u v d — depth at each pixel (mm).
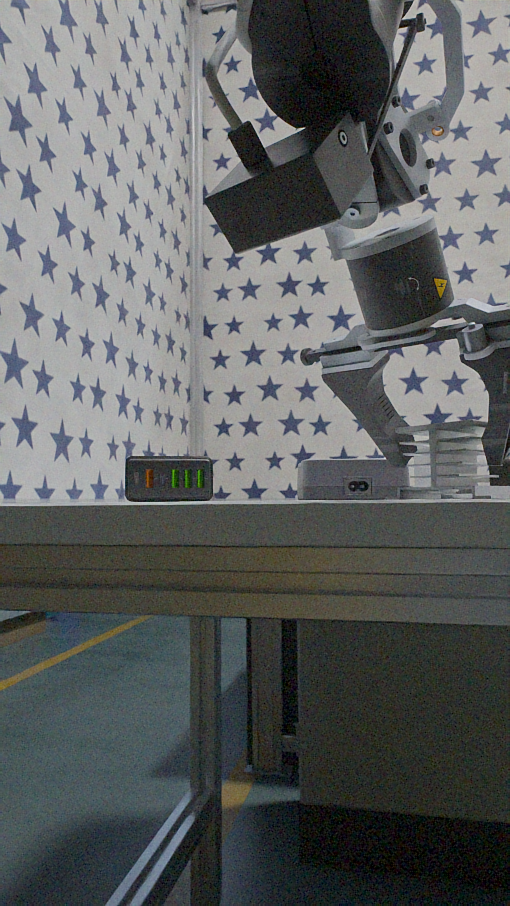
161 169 1028
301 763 1209
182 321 1112
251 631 1651
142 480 414
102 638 3242
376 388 441
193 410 1140
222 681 2453
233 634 3314
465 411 1053
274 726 1626
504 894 1119
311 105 298
